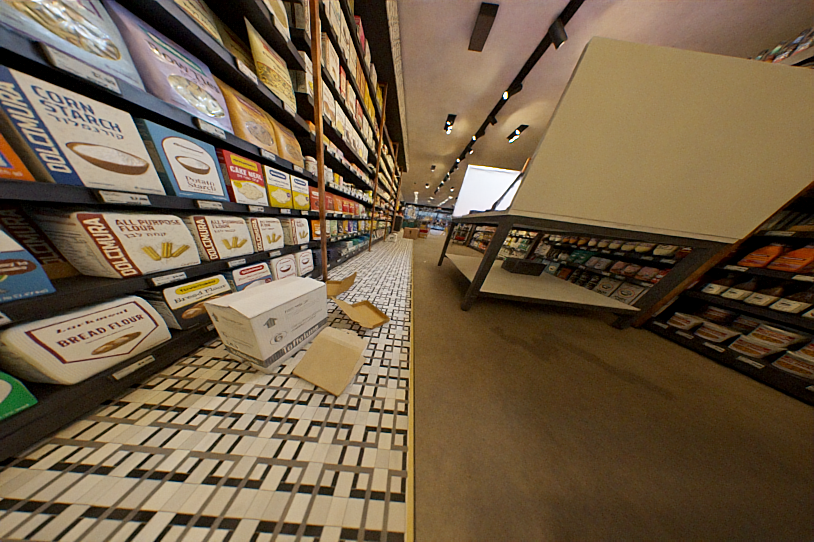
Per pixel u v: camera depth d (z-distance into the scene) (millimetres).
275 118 737
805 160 622
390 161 2897
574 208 734
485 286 1051
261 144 615
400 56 1537
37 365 302
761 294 795
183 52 418
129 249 372
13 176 252
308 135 837
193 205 456
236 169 547
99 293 342
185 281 496
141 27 350
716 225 742
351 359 517
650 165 649
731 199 692
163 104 370
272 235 748
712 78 535
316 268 1198
